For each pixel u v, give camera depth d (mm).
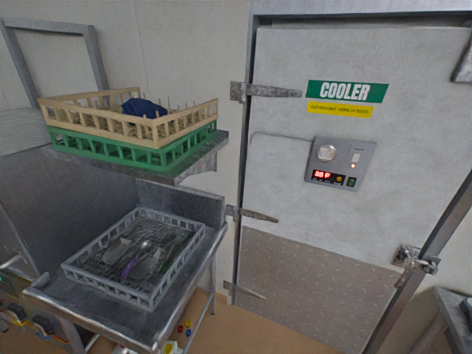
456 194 1040
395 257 1220
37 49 1433
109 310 1042
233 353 1663
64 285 1139
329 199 1211
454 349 1127
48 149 962
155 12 1099
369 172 1083
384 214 1150
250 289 1765
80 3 1210
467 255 1108
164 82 1239
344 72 945
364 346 1601
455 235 1086
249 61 1046
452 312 1096
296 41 954
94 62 1196
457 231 1076
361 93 957
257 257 1589
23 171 974
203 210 1474
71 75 1434
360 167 1061
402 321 1401
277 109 1095
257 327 1813
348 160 1065
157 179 833
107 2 1159
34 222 1055
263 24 1073
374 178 1088
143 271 1172
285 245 1454
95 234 1372
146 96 1315
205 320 1837
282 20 1042
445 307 1117
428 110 914
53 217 1125
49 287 1129
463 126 903
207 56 1101
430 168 998
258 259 1594
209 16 1026
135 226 1482
